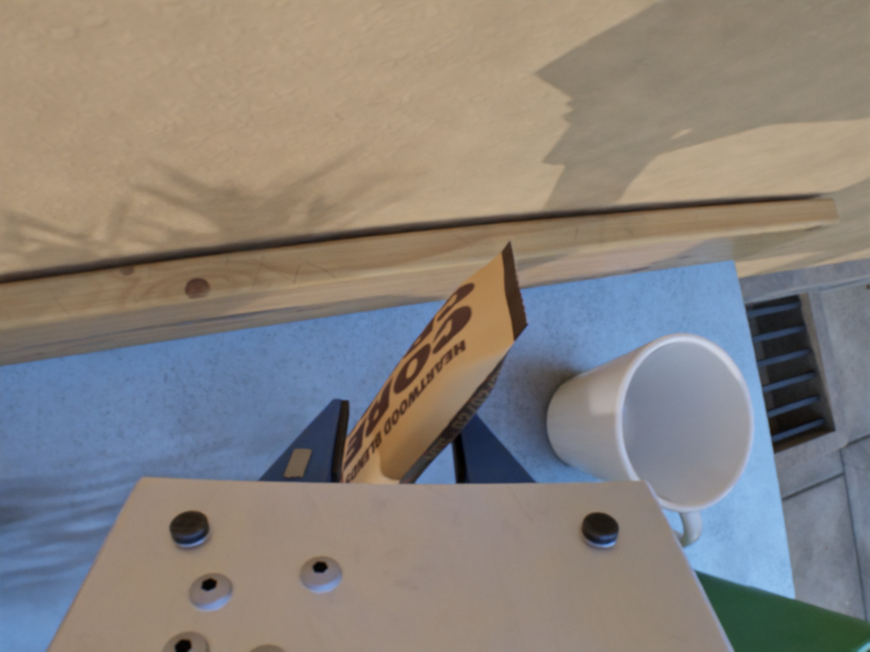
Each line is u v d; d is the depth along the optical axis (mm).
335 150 168
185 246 226
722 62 152
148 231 199
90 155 136
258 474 315
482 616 77
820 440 1017
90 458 289
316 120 147
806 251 680
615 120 183
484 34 122
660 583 83
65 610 273
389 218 246
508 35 124
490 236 267
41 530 276
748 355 431
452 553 87
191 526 85
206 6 95
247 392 319
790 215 331
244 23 102
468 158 195
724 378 306
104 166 144
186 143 143
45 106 111
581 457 323
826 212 343
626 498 100
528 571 84
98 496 287
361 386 339
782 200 352
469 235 264
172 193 172
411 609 77
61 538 278
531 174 223
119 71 107
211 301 233
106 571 77
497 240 268
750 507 412
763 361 1026
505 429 362
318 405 330
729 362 298
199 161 155
